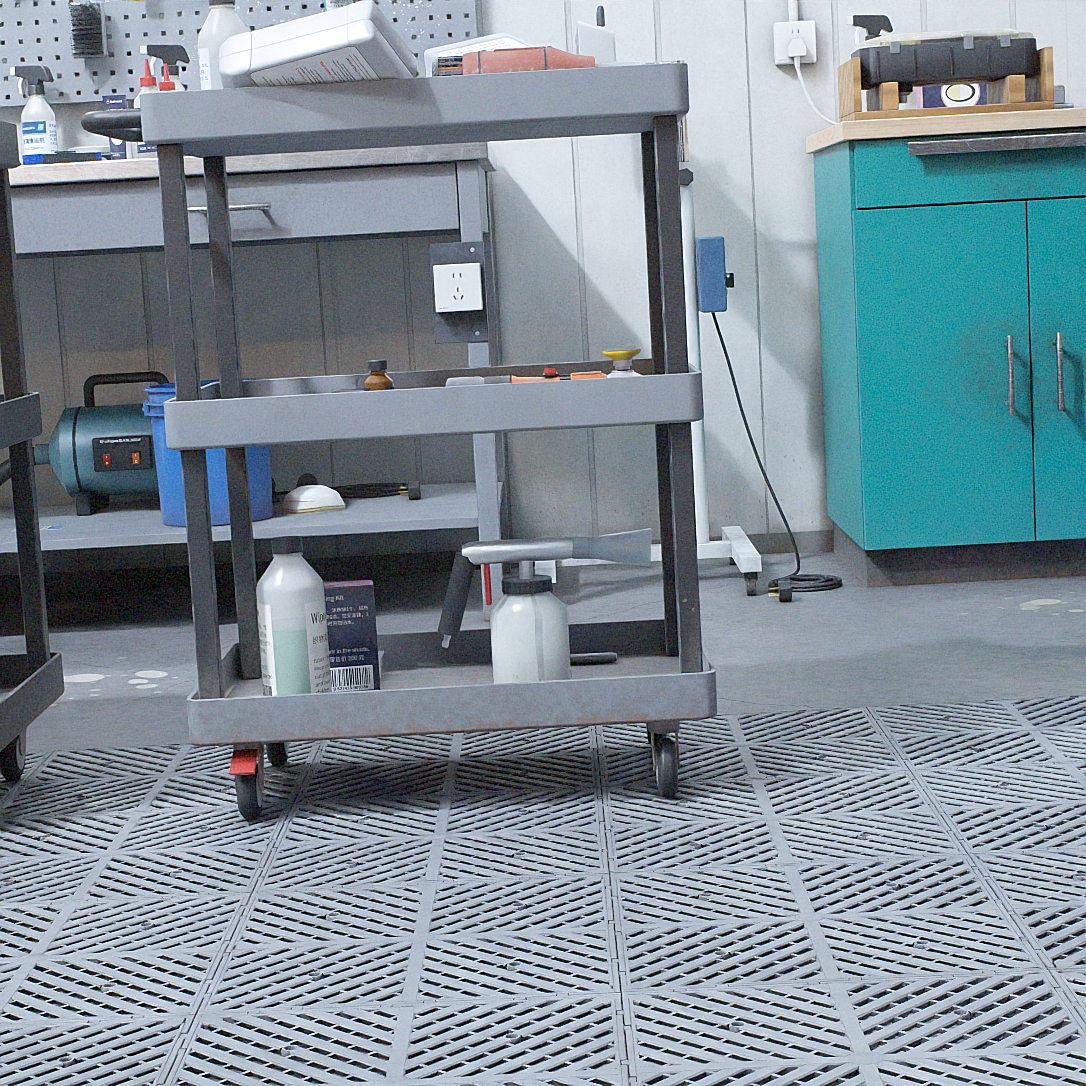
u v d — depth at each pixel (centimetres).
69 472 458.8
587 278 481.7
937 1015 197.2
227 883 251.9
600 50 421.6
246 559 309.8
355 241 480.9
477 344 413.9
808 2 473.8
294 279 482.0
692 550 273.0
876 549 428.6
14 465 308.3
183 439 269.9
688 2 474.0
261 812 283.7
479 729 274.5
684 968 213.5
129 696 366.2
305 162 407.7
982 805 267.1
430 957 222.1
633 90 264.2
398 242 480.9
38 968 226.8
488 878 247.9
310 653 278.8
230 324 305.6
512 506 488.2
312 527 419.5
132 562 490.3
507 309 482.6
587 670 304.6
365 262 481.5
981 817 261.8
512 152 478.3
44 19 470.4
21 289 482.6
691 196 443.6
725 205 479.5
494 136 292.9
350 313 482.9
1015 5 474.0
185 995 213.8
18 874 261.1
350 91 264.4
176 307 269.5
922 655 362.9
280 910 240.2
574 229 480.3
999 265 421.4
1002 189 419.5
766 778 286.4
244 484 308.4
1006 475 426.6
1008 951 213.1
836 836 257.1
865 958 213.4
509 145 478.1
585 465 487.0
